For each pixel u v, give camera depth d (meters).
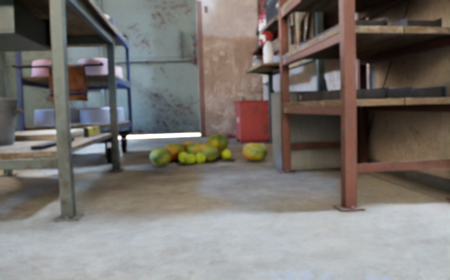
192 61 5.581
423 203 1.478
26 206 1.609
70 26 2.160
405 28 1.443
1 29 1.399
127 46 3.520
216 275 0.902
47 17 1.928
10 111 1.705
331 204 1.517
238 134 4.328
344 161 1.418
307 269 0.919
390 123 2.101
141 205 1.589
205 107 5.208
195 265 0.963
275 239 1.137
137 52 5.488
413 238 1.099
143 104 5.549
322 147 2.319
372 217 1.322
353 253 1.007
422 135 1.820
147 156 3.263
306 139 2.345
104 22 2.102
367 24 1.509
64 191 1.388
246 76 5.238
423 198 1.555
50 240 1.171
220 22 5.149
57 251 1.076
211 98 5.208
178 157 2.811
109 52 2.447
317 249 1.046
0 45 1.645
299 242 1.105
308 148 2.350
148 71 5.524
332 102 1.514
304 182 1.969
